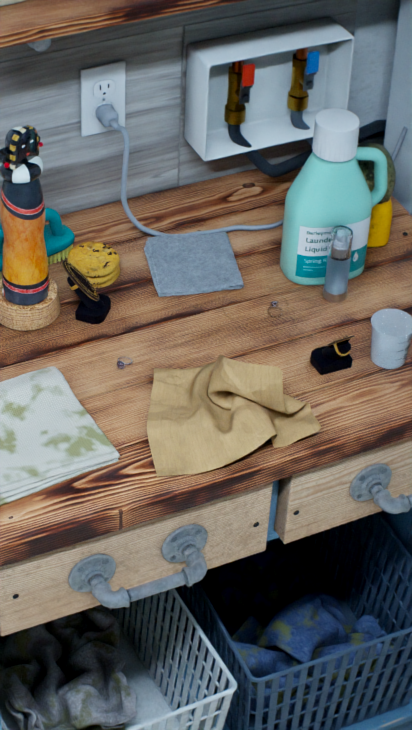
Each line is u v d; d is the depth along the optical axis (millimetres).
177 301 2176
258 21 2249
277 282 2210
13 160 1960
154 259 2235
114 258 2185
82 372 2061
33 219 2023
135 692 2643
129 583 1990
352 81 2414
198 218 2327
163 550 1968
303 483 2007
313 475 2005
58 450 1937
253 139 2330
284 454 1946
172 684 2583
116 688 2535
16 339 2112
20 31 1834
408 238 2295
